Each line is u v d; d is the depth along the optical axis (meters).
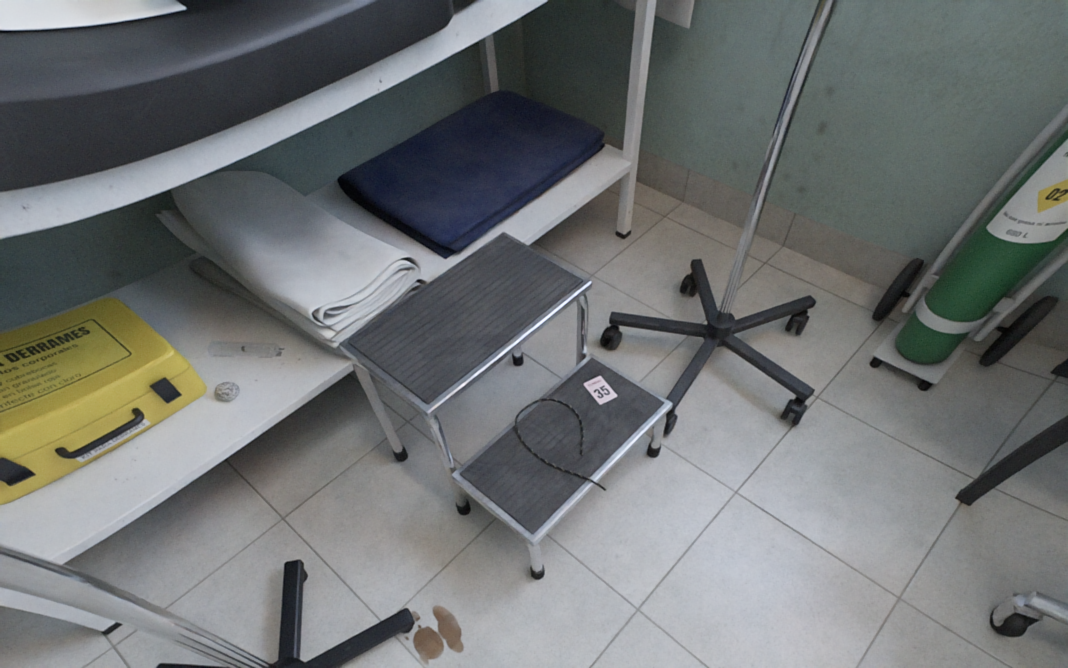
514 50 1.762
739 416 1.285
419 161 1.426
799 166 1.435
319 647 1.038
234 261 1.103
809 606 1.046
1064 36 1.106
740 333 1.425
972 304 1.150
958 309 1.166
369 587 1.096
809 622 1.030
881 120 1.274
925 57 1.188
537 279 1.024
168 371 1.003
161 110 0.679
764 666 0.992
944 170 1.260
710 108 1.495
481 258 1.062
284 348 1.143
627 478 1.207
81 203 0.700
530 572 1.099
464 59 1.650
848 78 1.269
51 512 0.957
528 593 1.076
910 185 1.309
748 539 1.121
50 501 0.968
